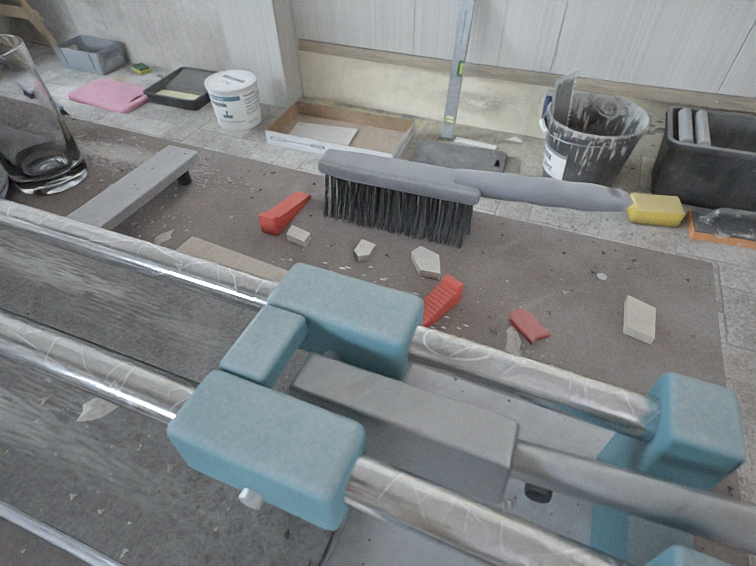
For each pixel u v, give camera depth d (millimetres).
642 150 2049
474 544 167
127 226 485
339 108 2271
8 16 3021
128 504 259
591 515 261
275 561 238
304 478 173
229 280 258
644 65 1831
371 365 236
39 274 385
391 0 2024
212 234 474
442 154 2038
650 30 1753
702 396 195
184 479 267
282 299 235
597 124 1912
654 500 176
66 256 400
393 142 2165
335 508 176
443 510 172
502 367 216
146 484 266
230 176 548
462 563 245
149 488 264
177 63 2724
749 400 1227
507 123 2193
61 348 226
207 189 530
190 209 504
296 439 183
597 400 204
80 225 292
